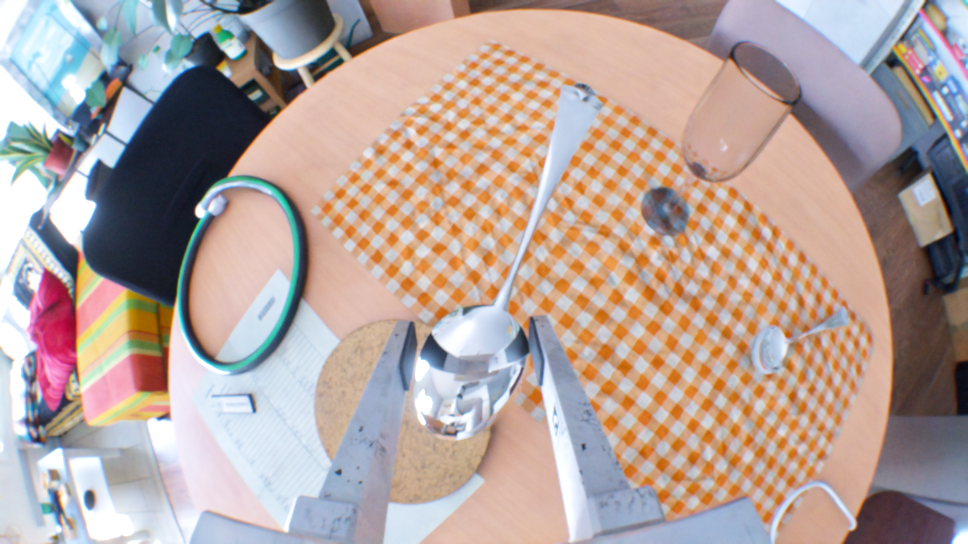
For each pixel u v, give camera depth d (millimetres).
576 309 336
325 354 359
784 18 321
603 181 365
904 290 823
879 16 520
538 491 298
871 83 263
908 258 845
